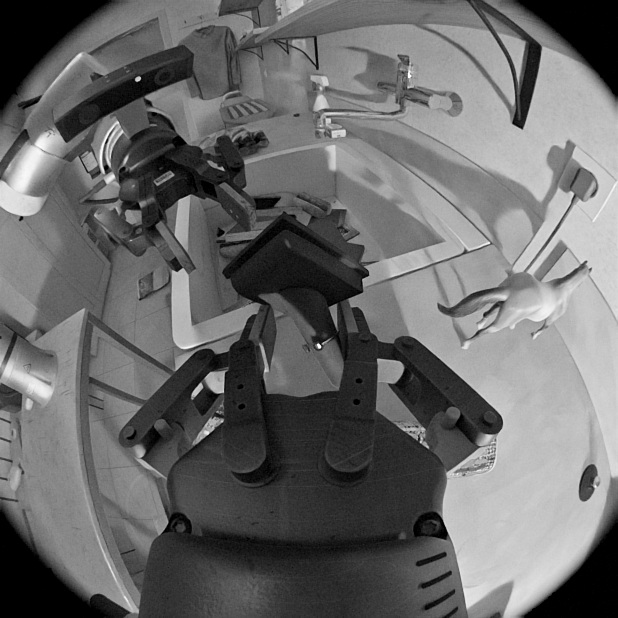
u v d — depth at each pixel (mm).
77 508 180
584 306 210
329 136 679
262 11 691
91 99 70
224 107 1442
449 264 362
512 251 343
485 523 158
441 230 407
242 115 1100
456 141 361
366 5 155
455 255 374
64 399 297
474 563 127
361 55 430
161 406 74
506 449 205
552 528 112
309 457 59
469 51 184
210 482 51
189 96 1354
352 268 126
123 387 1173
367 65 442
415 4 113
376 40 342
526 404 230
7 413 466
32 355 269
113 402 1117
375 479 51
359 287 125
